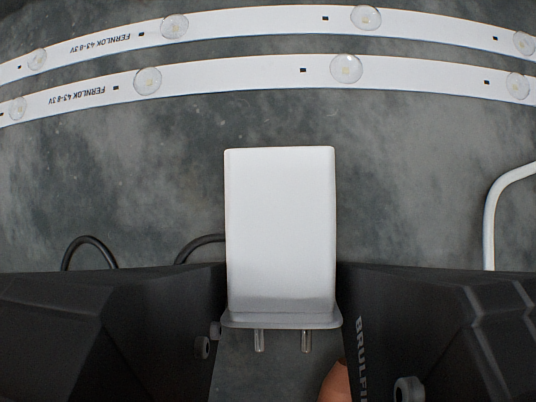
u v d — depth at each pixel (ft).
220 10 0.439
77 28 0.477
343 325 0.335
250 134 0.445
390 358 0.177
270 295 0.328
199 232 0.459
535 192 0.393
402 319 0.164
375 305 0.219
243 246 0.329
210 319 0.304
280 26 0.430
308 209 0.320
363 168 0.428
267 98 0.441
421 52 0.410
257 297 0.330
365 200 0.429
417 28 0.404
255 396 0.458
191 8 0.449
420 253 0.422
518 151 0.395
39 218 0.495
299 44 0.432
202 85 0.446
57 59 0.478
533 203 0.394
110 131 0.472
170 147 0.460
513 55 0.383
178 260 0.451
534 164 0.380
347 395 0.389
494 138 0.400
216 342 0.328
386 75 0.414
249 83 0.438
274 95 0.439
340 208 0.434
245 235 0.329
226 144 0.450
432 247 0.419
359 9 0.414
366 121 0.425
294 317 0.327
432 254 0.420
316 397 0.447
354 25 0.416
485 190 0.406
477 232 0.409
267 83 0.435
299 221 0.322
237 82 0.440
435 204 0.417
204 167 0.455
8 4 0.502
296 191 0.321
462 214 0.412
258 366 0.456
